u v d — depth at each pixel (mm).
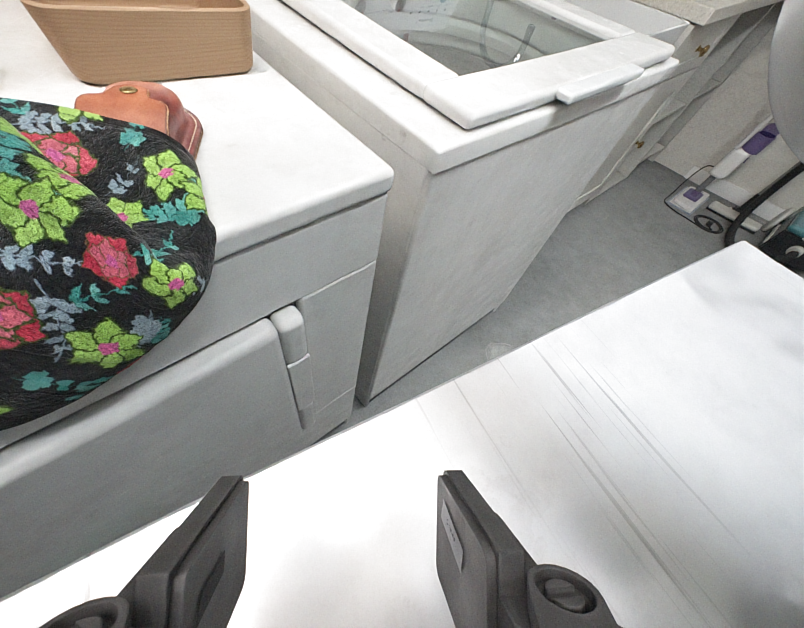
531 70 481
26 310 195
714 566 149
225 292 314
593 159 782
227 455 540
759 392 205
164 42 344
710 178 2051
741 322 237
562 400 183
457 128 407
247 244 285
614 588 139
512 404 178
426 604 127
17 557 365
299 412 631
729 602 143
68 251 200
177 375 337
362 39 459
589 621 54
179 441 409
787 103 80
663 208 2097
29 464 284
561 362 197
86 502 373
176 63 362
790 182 2041
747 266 275
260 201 286
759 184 2129
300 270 363
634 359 206
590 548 145
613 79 506
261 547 129
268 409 516
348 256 404
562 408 181
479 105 394
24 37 373
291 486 142
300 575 126
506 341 1363
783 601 146
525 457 163
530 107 450
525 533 145
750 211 1920
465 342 1333
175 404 349
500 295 1212
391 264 566
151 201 249
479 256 742
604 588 138
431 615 126
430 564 134
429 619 125
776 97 83
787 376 215
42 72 343
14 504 303
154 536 127
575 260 1704
